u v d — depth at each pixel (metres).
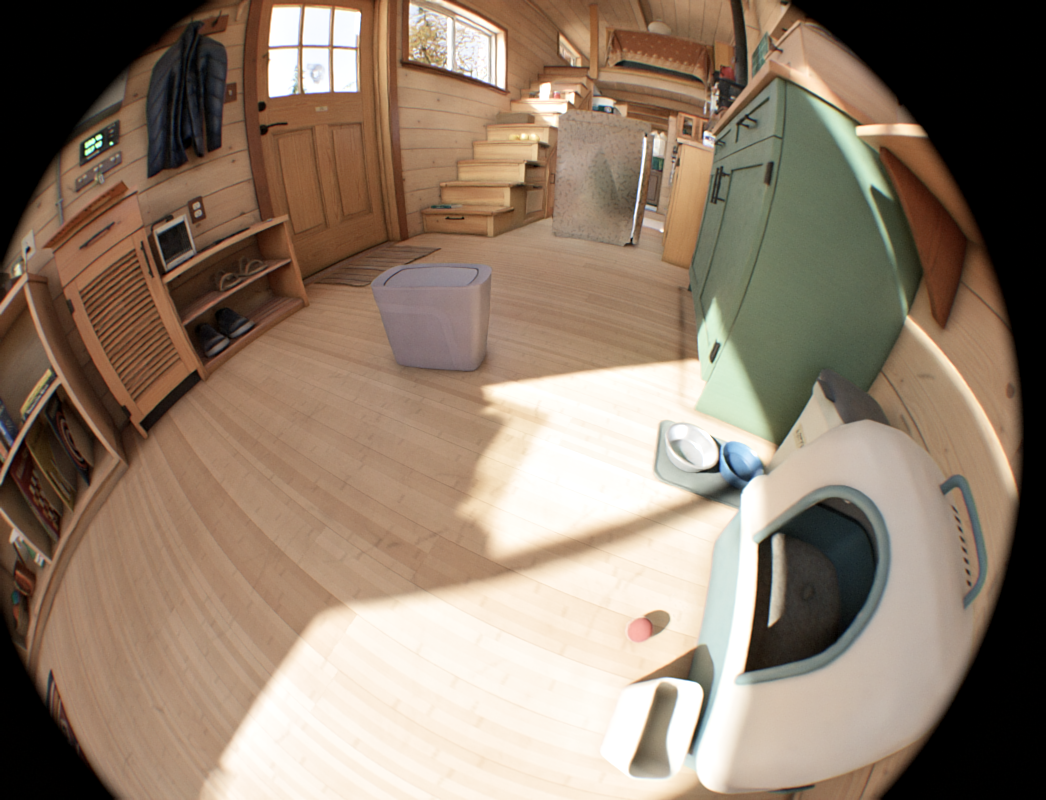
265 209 0.992
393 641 0.411
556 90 1.950
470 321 0.722
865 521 0.320
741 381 0.634
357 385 0.818
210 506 0.543
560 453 0.662
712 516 0.548
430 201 1.996
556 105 1.965
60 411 0.331
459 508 0.575
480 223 1.887
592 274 1.424
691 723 0.227
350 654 0.389
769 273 0.443
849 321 0.375
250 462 0.634
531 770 0.279
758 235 0.407
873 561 0.279
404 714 0.334
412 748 0.298
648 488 0.600
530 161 1.852
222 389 0.839
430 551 0.517
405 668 0.383
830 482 0.232
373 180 1.565
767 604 0.368
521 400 0.772
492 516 0.564
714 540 0.513
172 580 0.406
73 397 0.320
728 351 0.608
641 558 0.502
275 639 0.384
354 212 1.590
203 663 0.315
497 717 0.338
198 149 0.441
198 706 0.251
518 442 0.682
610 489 0.601
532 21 1.380
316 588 0.457
